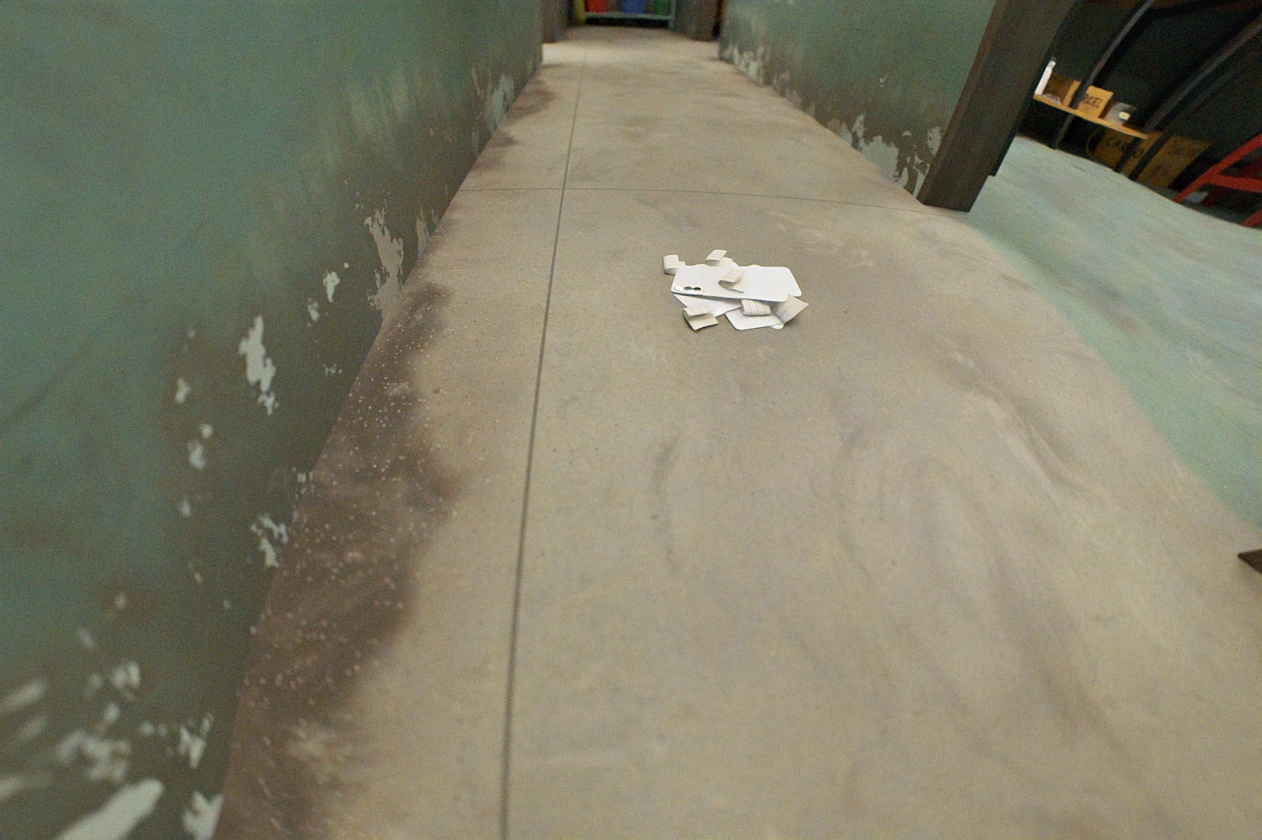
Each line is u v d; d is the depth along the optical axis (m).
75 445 0.138
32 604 0.118
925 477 0.383
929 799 0.213
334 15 0.317
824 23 1.138
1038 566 0.321
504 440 0.395
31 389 0.120
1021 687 0.255
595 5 3.256
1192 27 1.656
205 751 0.185
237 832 0.176
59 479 0.130
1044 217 0.929
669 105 1.266
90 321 0.146
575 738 0.245
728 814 0.217
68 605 0.128
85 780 0.130
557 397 0.432
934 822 0.202
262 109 0.258
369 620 0.283
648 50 2.241
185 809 0.163
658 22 3.588
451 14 0.630
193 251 0.218
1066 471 0.391
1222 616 0.275
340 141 0.376
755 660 0.280
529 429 0.404
